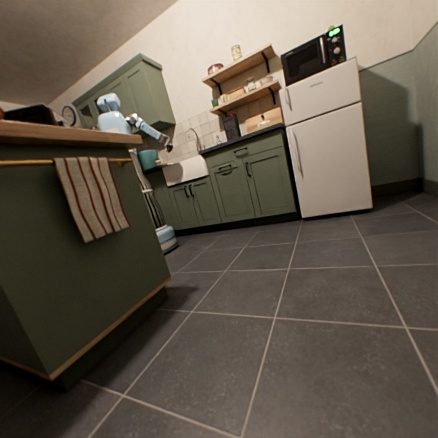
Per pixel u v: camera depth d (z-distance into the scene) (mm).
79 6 2152
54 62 2811
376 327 655
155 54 2675
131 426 552
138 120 1963
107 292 856
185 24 2423
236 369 637
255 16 2129
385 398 471
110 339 871
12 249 621
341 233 1456
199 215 2430
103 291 842
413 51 1746
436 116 1558
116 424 568
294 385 548
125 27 2552
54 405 678
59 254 725
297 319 775
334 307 785
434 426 407
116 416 589
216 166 2164
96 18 2334
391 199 1935
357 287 862
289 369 594
